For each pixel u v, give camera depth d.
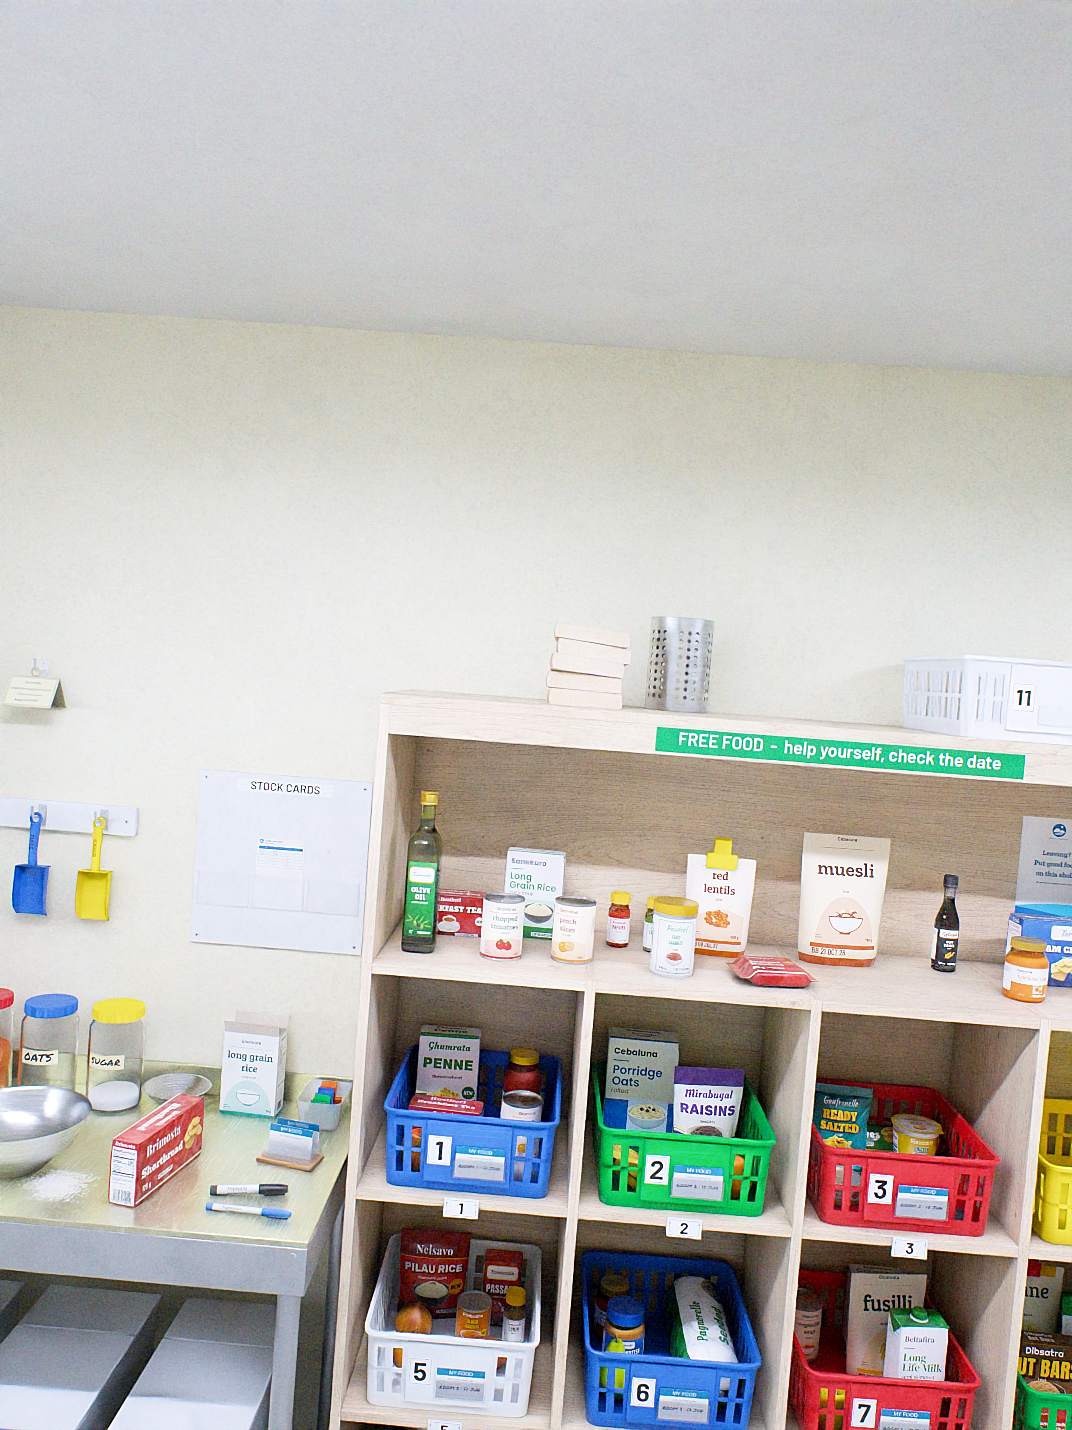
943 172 1.376
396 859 2.085
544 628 2.238
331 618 2.250
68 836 2.285
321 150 1.445
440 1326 2.179
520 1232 2.281
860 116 1.257
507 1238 2.282
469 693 2.248
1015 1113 1.924
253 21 1.159
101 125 1.421
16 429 2.253
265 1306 2.214
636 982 1.889
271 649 2.256
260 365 2.233
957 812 2.219
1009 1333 1.882
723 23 1.100
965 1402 1.948
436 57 1.201
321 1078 2.276
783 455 2.209
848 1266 2.208
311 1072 2.290
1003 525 2.202
